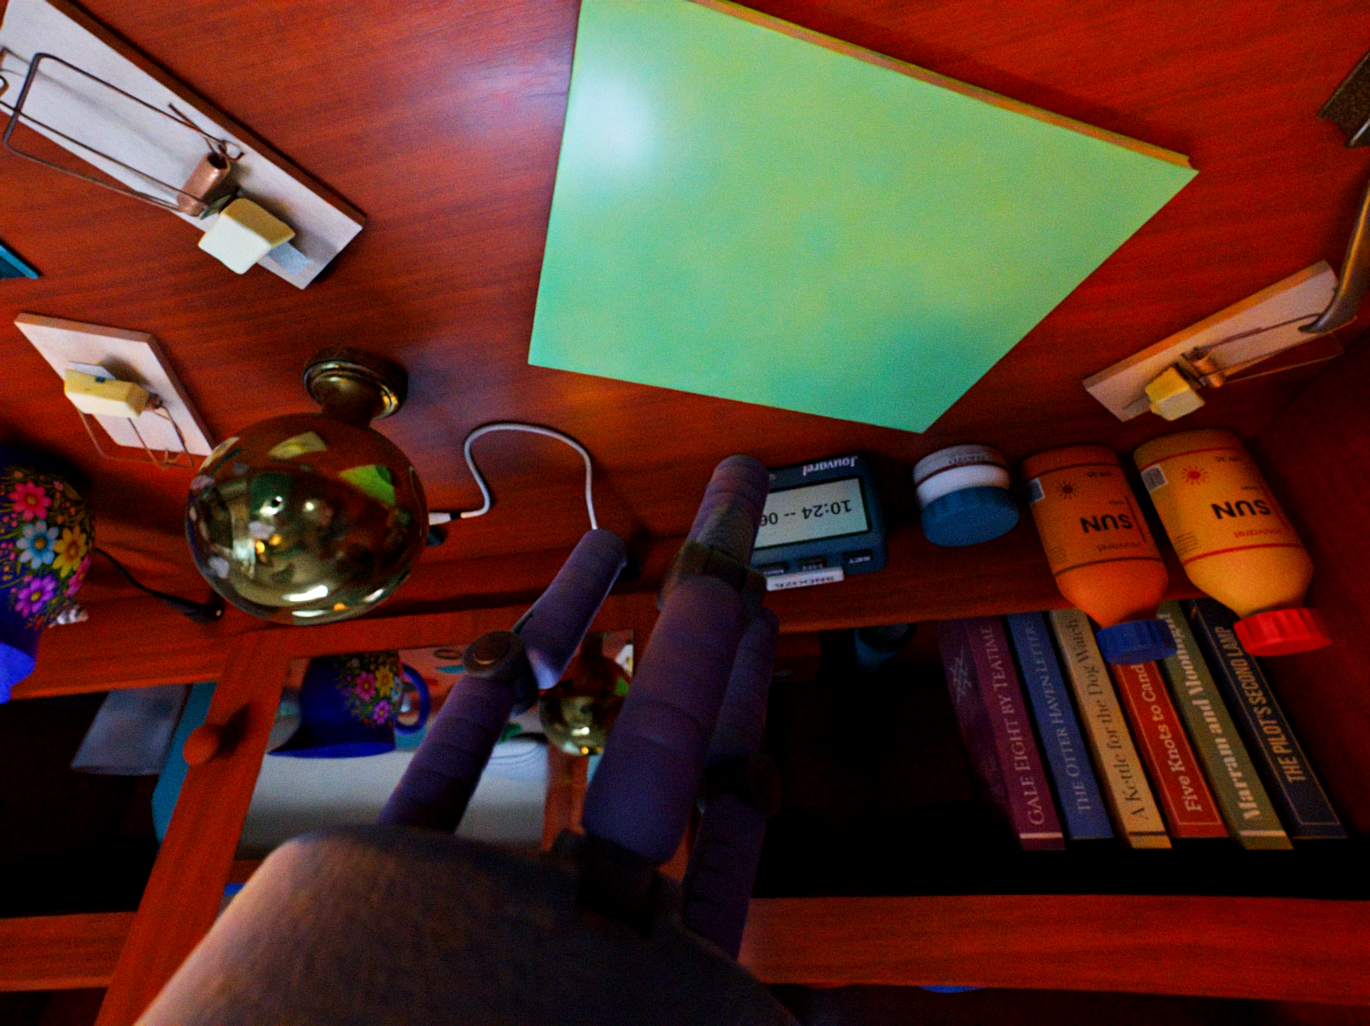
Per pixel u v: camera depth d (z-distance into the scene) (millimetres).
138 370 326
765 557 395
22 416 368
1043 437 403
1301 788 378
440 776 118
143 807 786
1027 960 343
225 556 256
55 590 378
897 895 379
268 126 228
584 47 198
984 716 440
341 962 60
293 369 337
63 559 381
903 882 585
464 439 394
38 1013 693
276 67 212
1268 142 241
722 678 95
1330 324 249
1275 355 341
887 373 332
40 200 253
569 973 60
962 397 367
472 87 217
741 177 236
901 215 251
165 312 302
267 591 262
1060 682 430
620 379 333
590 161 230
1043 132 224
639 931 70
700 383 337
